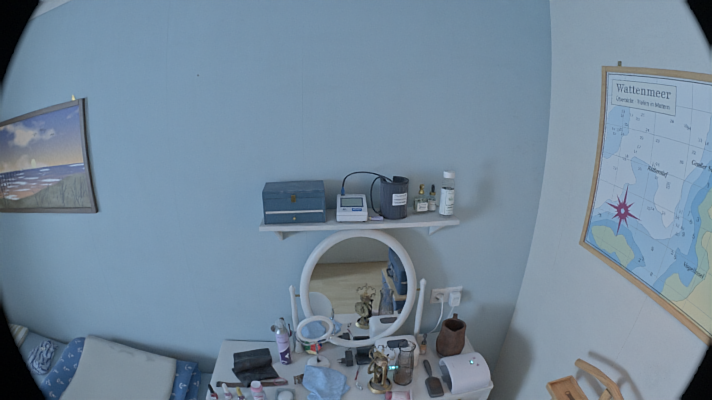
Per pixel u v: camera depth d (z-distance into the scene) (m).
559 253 1.240
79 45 0.927
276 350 1.382
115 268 1.251
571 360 1.062
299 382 1.202
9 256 1.131
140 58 1.009
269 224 1.126
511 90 1.227
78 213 1.127
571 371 1.045
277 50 1.087
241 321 1.403
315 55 1.110
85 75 0.977
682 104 0.569
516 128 1.279
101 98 1.024
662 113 0.656
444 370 1.268
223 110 1.126
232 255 1.300
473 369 1.172
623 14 0.728
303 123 1.179
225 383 1.139
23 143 0.977
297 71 1.120
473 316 1.551
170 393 1.138
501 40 1.159
